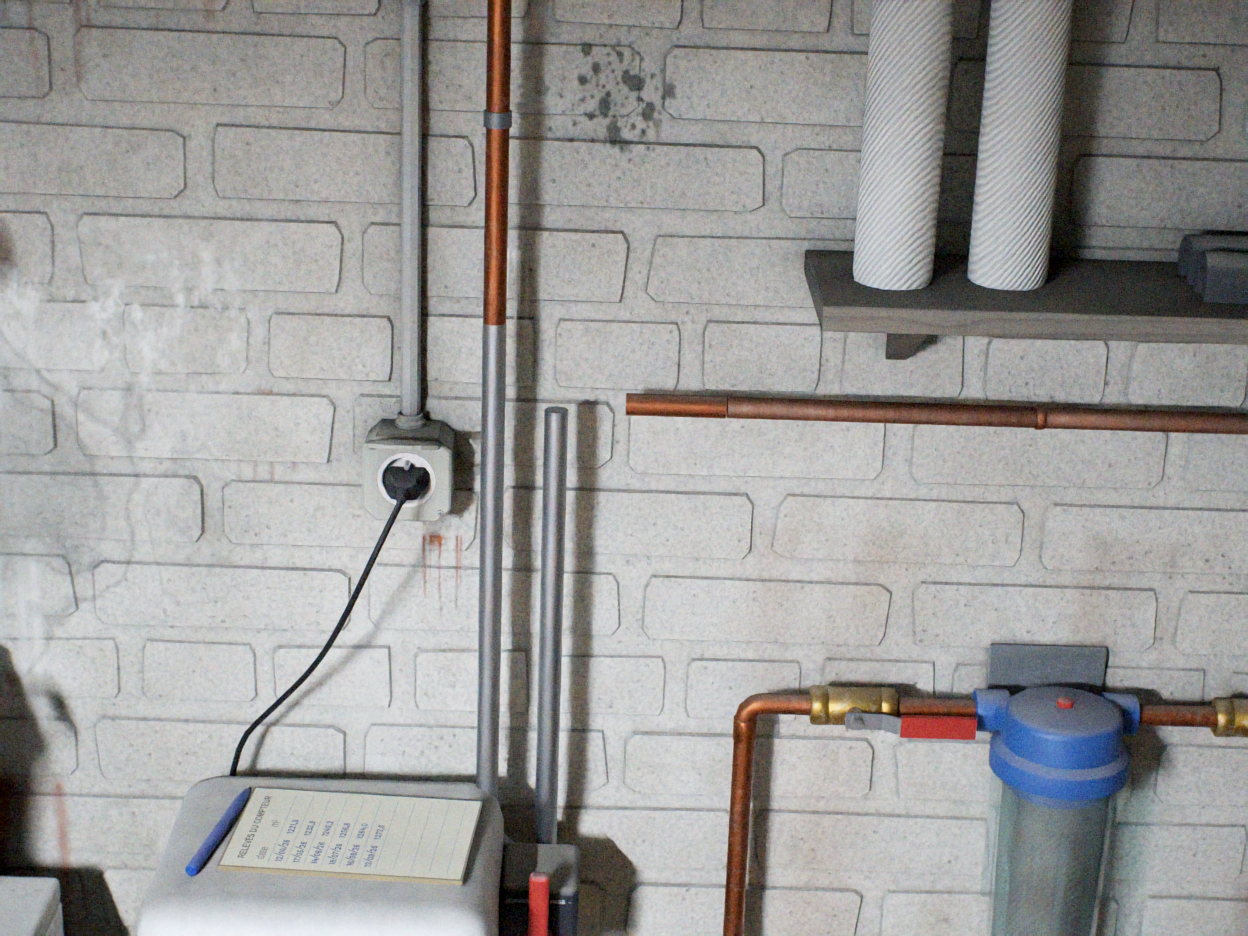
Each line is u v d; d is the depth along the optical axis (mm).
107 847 1998
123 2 1752
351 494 1889
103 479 1882
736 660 1944
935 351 1851
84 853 2003
